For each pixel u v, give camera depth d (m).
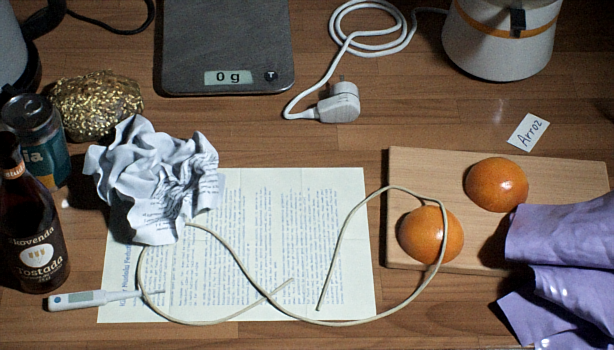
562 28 1.360
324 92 1.270
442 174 1.166
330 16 1.364
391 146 1.193
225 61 1.276
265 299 1.063
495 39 1.232
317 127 1.231
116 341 1.030
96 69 1.286
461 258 1.089
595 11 1.384
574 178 1.167
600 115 1.256
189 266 1.092
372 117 1.244
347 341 1.037
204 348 1.027
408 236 1.084
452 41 1.282
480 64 1.264
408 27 1.354
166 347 1.027
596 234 1.024
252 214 1.140
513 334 1.048
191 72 1.261
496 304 1.071
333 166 1.191
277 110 1.248
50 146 1.087
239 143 1.210
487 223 1.121
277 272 1.090
